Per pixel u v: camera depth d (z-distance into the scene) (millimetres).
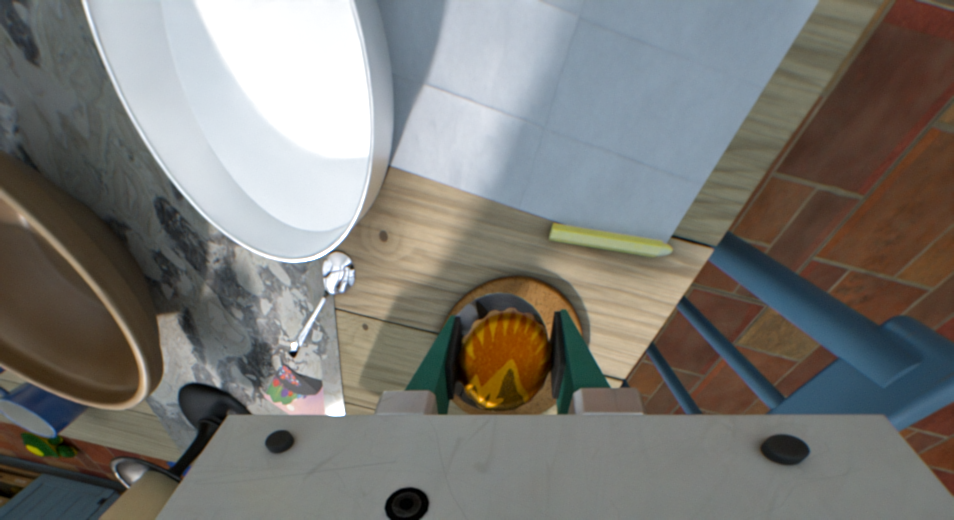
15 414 591
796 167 735
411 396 87
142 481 489
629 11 229
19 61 298
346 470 67
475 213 328
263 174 327
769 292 354
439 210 331
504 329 103
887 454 54
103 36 232
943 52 602
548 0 231
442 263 366
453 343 112
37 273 432
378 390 512
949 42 594
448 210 330
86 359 472
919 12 578
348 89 275
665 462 58
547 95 264
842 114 672
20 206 279
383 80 249
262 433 76
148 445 730
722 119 258
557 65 252
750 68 239
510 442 65
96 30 228
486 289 368
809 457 55
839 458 54
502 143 288
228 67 276
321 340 461
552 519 55
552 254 343
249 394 561
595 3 229
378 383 502
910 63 616
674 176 286
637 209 306
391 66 266
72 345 467
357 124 289
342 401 539
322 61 265
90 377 472
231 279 417
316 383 519
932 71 619
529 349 105
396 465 66
